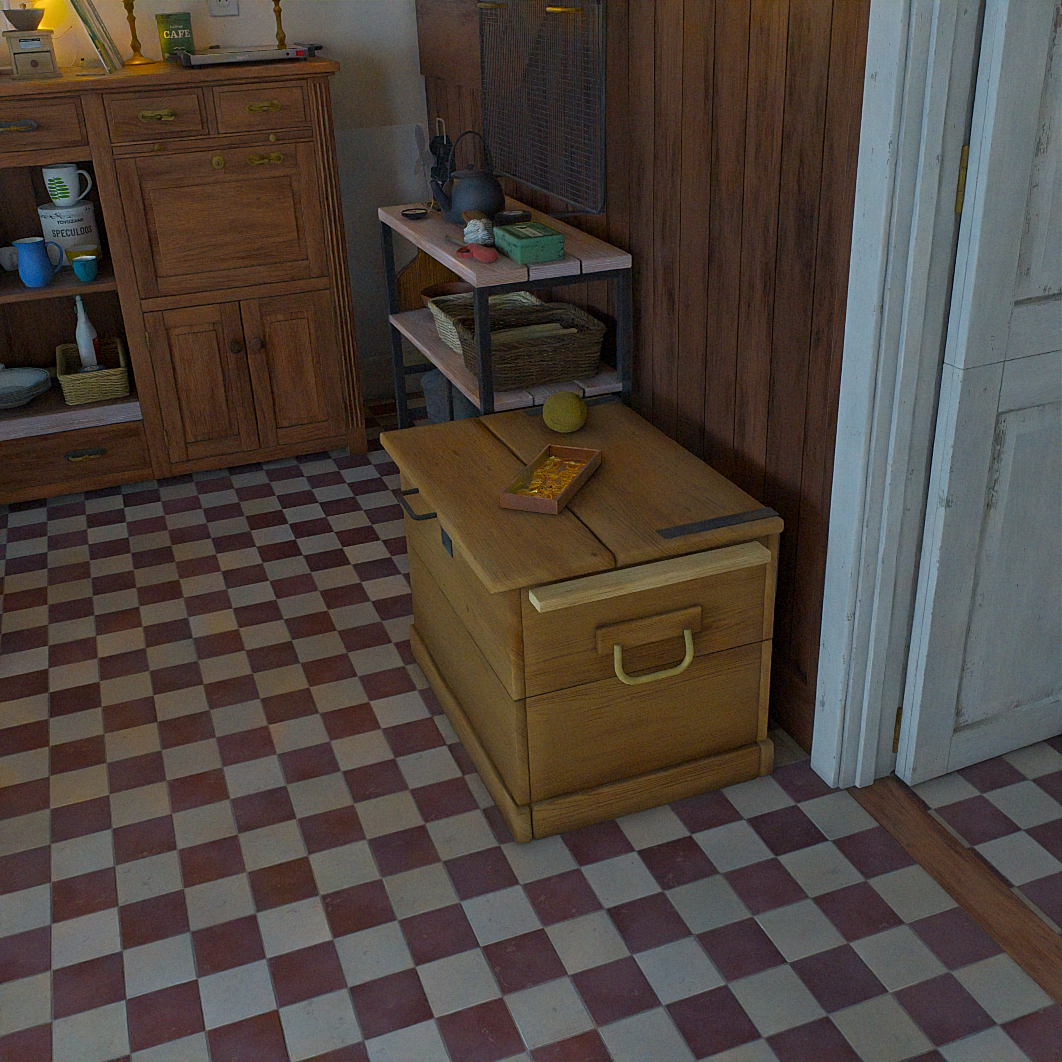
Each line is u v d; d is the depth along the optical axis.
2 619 2.713
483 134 2.975
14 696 2.419
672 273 2.306
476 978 1.700
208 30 3.376
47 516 3.221
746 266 2.038
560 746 1.908
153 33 3.331
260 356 3.304
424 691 2.373
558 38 2.441
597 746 1.936
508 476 2.066
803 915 1.783
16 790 2.138
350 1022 1.639
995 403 1.758
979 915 1.763
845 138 1.709
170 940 1.791
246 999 1.683
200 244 3.131
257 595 2.765
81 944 1.792
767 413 2.064
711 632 1.923
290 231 3.198
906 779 2.037
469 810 2.036
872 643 1.915
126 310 3.131
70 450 3.222
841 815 1.984
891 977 1.670
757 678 1.998
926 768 2.031
